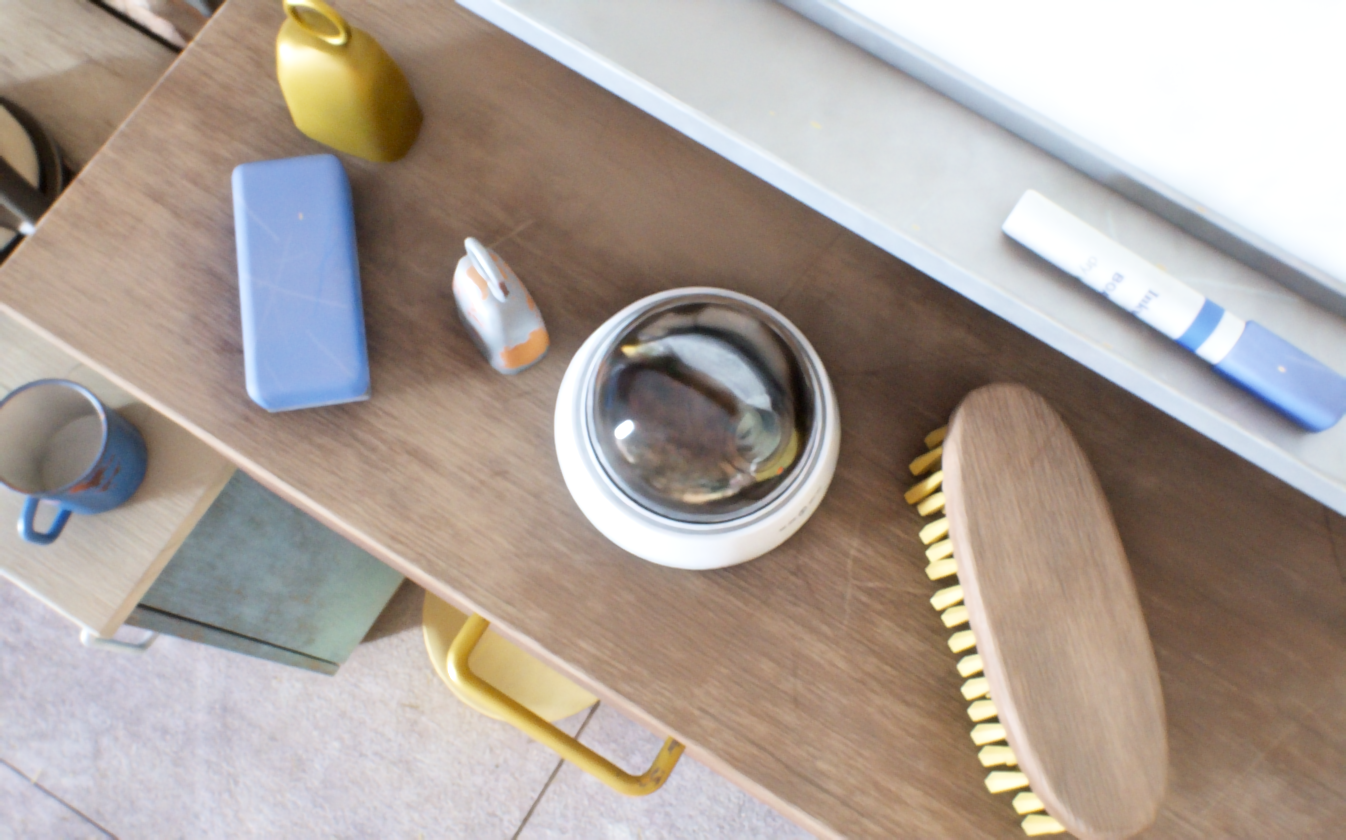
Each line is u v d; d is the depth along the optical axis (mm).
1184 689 516
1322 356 434
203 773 1599
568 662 507
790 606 517
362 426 529
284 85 530
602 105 575
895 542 527
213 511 945
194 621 1047
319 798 1598
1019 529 470
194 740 1610
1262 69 364
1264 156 395
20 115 947
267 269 511
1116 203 446
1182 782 506
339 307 509
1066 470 477
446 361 538
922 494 519
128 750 1602
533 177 564
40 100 972
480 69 577
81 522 886
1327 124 368
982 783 502
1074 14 387
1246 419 426
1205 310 417
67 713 1611
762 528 494
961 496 473
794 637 514
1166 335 433
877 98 453
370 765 1613
